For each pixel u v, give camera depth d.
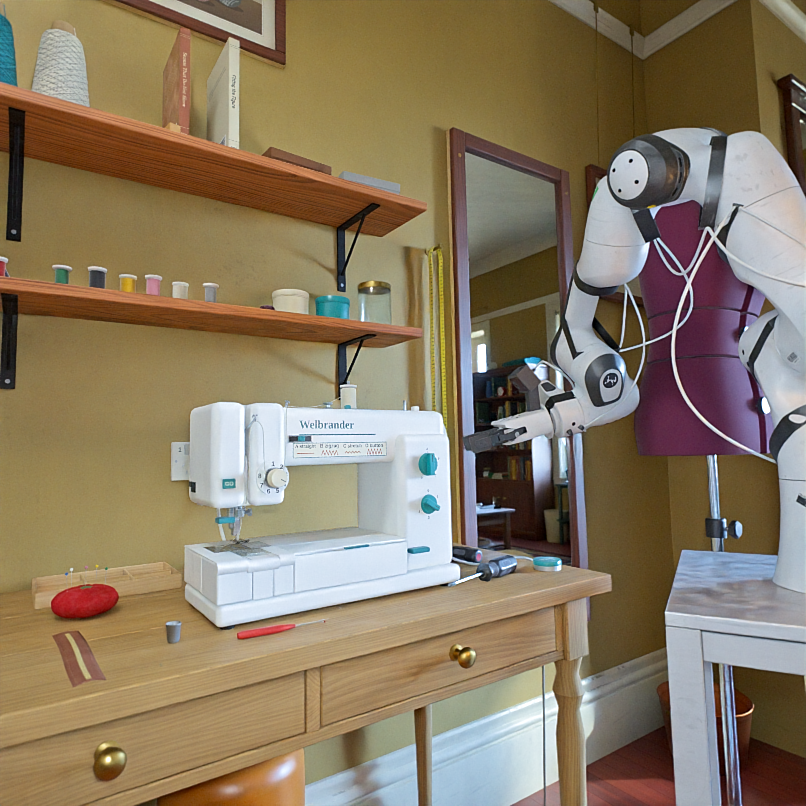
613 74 2.130
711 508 1.234
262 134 1.302
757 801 1.521
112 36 1.136
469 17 1.719
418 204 1.288
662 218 1.174
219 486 0.749
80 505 1.036
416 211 1.306
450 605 0.815
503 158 1.706
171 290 1.159
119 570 1.014
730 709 1.188
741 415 1.125
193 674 0.590
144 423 1.109
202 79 1.233
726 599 0.694
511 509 1.623
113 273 1.100
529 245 1.761
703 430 1.107
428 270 1.545
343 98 1.436
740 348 0.870
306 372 1.314
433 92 1.610
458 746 1.453
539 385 1.198
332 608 0.812
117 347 1.093
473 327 1.599
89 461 1.050
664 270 1.182
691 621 0.635
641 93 2.230
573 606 0.970
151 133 0.969
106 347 1.082
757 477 1.859
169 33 1.201
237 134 1.086
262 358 1.256
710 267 1.135
